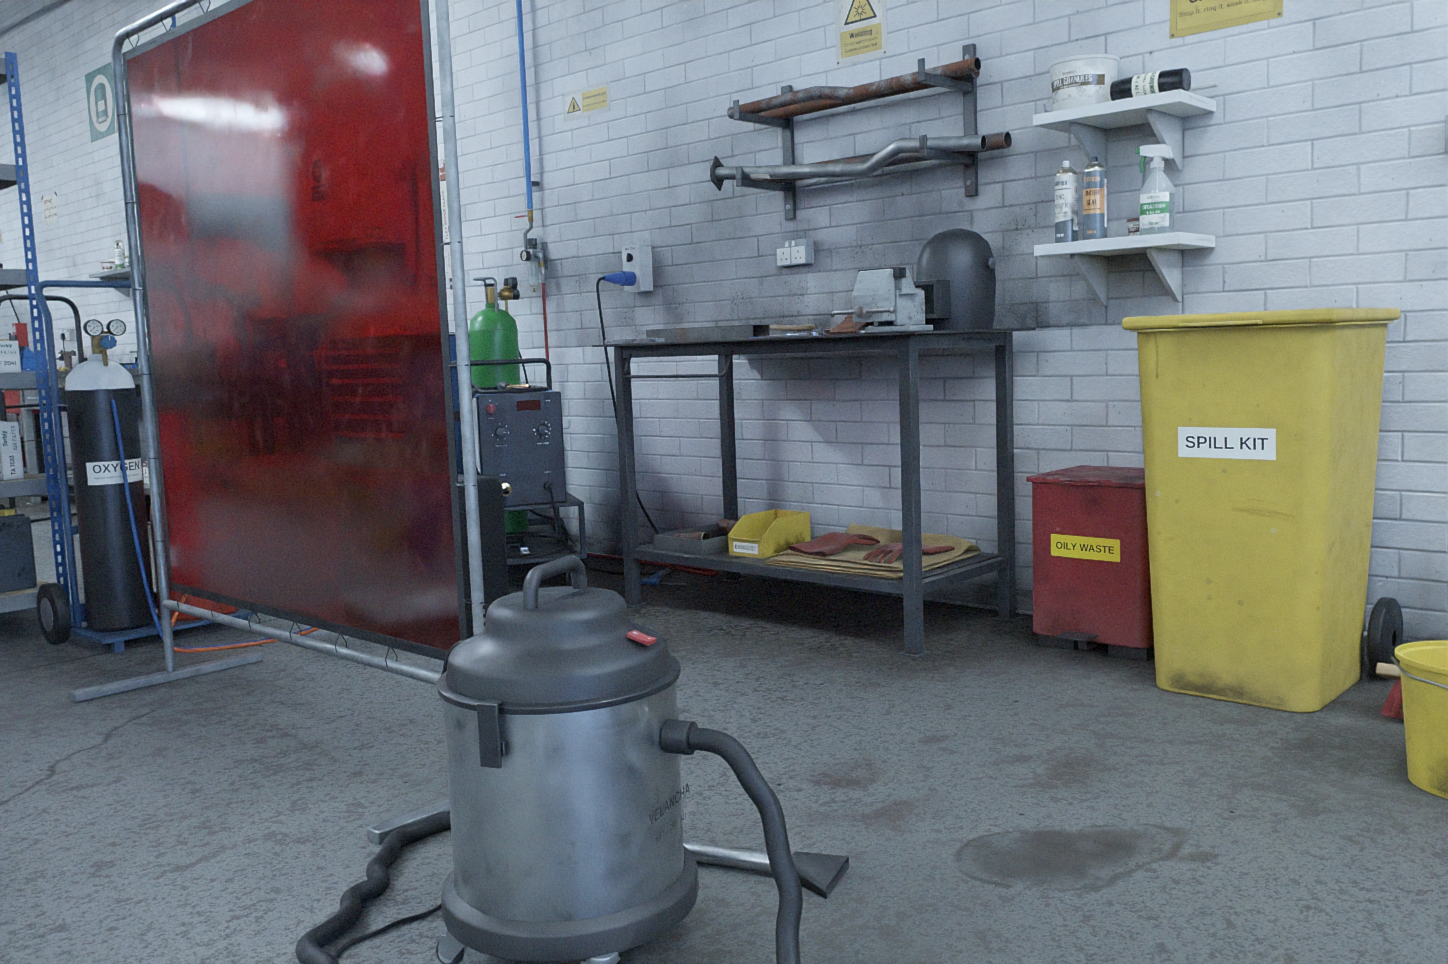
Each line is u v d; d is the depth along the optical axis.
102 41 8.162
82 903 1.995
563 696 1.611
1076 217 3.397
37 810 2.426
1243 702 2.821
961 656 3.343
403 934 1.847
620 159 4.860
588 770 1.622
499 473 4.320
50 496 4.095
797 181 4.261
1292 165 3.149
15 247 9.734
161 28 7.537
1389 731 2.600
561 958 1.620
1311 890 1.881
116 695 3.261
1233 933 1.757
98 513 3.782
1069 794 2.311
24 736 2.924
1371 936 1.733
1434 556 3.020
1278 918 1.796
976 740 2.640
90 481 3.771
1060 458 3.685
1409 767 2.307
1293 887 1.894
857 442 4.203
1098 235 3.326
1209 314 2.731
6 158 9.660
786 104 3.987
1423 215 2.958
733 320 4.537
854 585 3.484
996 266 3.765
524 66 5.137
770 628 3.757
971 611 3.889
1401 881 1.901
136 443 3.858
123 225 8.245
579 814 1.624
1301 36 3.102
